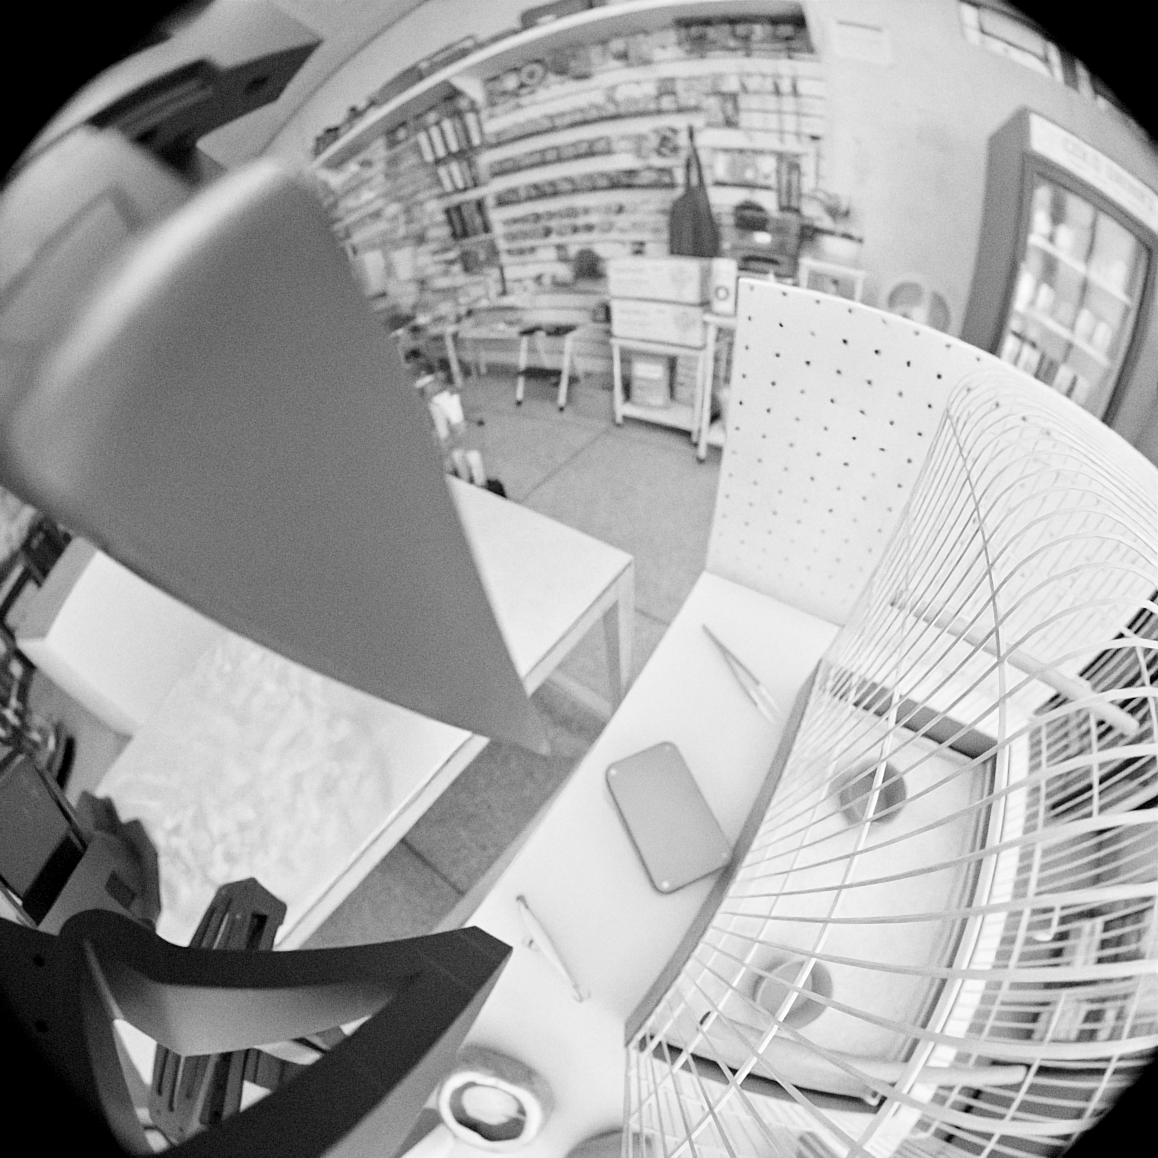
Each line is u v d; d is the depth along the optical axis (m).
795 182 1.076
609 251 1.853
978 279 0.850
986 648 0.155
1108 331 0.413
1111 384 0.506
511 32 0.681
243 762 0.377
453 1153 0.109
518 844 0.763
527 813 0.992
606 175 1.430
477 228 2.040
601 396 2.214
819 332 0.240
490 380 2.938
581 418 2.330
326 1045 0.090
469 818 0.986
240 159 1.651
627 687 0.793
